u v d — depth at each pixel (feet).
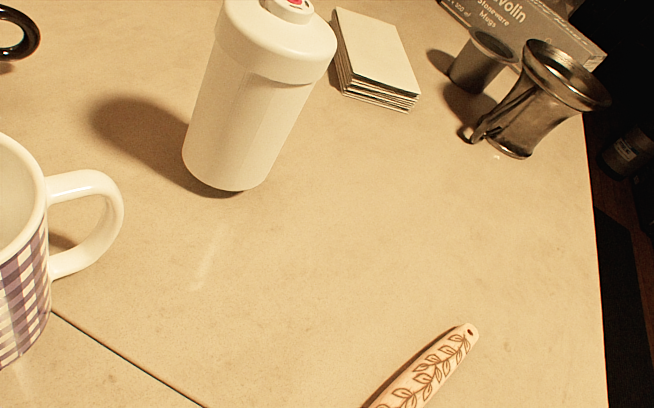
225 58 0.783
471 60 1.983
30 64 1.065
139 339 0.775
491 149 1.813
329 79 1.622
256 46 0.732
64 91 1.057
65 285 0.776
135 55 1.253
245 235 1.016
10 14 0.881
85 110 1.049
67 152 0.953
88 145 0.989
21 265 0.509
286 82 0.787
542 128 1.742
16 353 0.652
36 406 0.647
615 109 13.574
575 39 2.319
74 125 1.007
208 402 0.757
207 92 0.854
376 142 1.490
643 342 6.276
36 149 0.923
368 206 1.263
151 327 0.797
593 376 1.209
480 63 1.968
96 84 1.117
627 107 14.433
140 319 0.798
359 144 1.441
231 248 0.978
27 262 0.521
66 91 1.060
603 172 9.737
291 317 0.932
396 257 1.179
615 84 14.004
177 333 0.811
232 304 0.894
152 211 0.953
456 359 0.987
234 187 1.003
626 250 7.841
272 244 1.032
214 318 0.860
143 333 0.785
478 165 1.683
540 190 1.768
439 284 1.183
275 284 0.967
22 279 0.531
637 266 7.688
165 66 1.278
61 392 0.670
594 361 1.251
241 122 0.855
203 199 1.031
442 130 1.740
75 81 1.093
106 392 0.698
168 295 0.850
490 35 2.069
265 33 0.732
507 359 1.115
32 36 0.935
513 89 1.762
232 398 0.779
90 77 1.124
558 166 1.990
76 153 0.962
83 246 0.768
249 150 0.915
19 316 0.583
